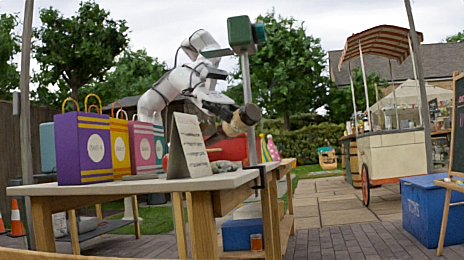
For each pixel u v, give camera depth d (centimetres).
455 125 207.1
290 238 323.9
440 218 225.6
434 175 288.8
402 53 489.6
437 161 654.5
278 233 197.5
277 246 197.3
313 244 292.4
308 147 1900.7
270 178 174.4
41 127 273.7
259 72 2073.3
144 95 144.6
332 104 2116.6
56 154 83.7
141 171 112.3
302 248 284.1
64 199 101.4
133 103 756.4
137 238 366.8
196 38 144.2
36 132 555.7
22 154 214.7
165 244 336.4
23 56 218.6
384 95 2217.0
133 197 369.4
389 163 400.8
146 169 115.5
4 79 912.6
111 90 1178.4
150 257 289.0
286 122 2217.6
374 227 323.2
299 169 1556.0
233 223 230.1
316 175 1073.6
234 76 2198.3
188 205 207.8
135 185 77.1
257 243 209.3
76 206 107.0
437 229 225.5
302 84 1957.1
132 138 110.4
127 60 2879.7
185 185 75.0
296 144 1895.7
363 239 286.1
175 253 300.3
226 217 471.9
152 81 2801.4
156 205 653.9
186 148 84.5
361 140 476.0
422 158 393.2
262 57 2099.3
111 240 361.5
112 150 98.2
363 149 464.0
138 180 90.4
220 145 141.3
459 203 219.6
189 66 123.1
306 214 441.5
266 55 2032.5
